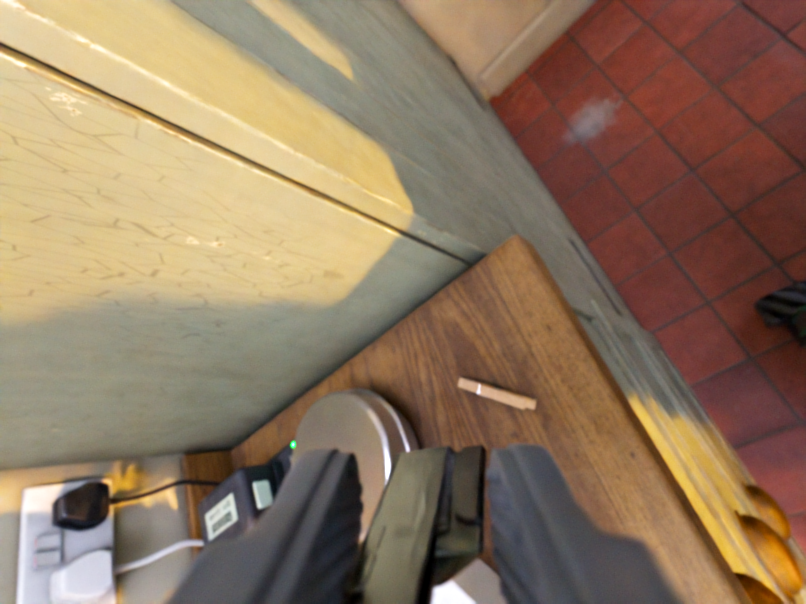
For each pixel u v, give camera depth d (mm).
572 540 55
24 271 266
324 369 550
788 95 1032
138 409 467
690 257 1108
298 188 287
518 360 395
